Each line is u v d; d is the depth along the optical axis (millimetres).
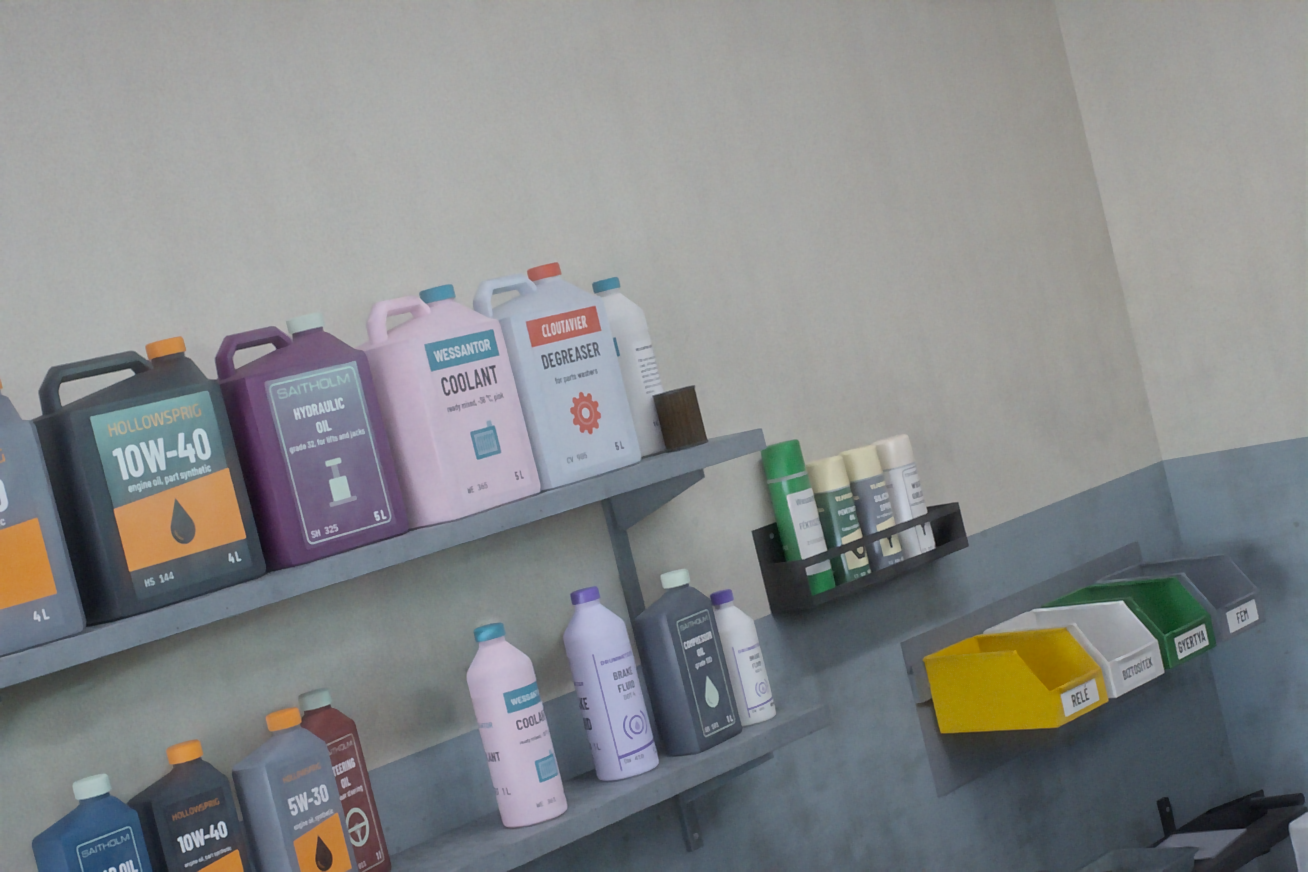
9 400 2612
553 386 3149
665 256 3619
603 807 3079
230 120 3086
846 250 3921
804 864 3649
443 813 3174
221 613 2711
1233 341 4334
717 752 3241
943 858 3881
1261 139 4216
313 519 2869
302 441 2872
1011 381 4189
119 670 2860
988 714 3826
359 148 3230
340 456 2906
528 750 3045
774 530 3702
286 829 2774
